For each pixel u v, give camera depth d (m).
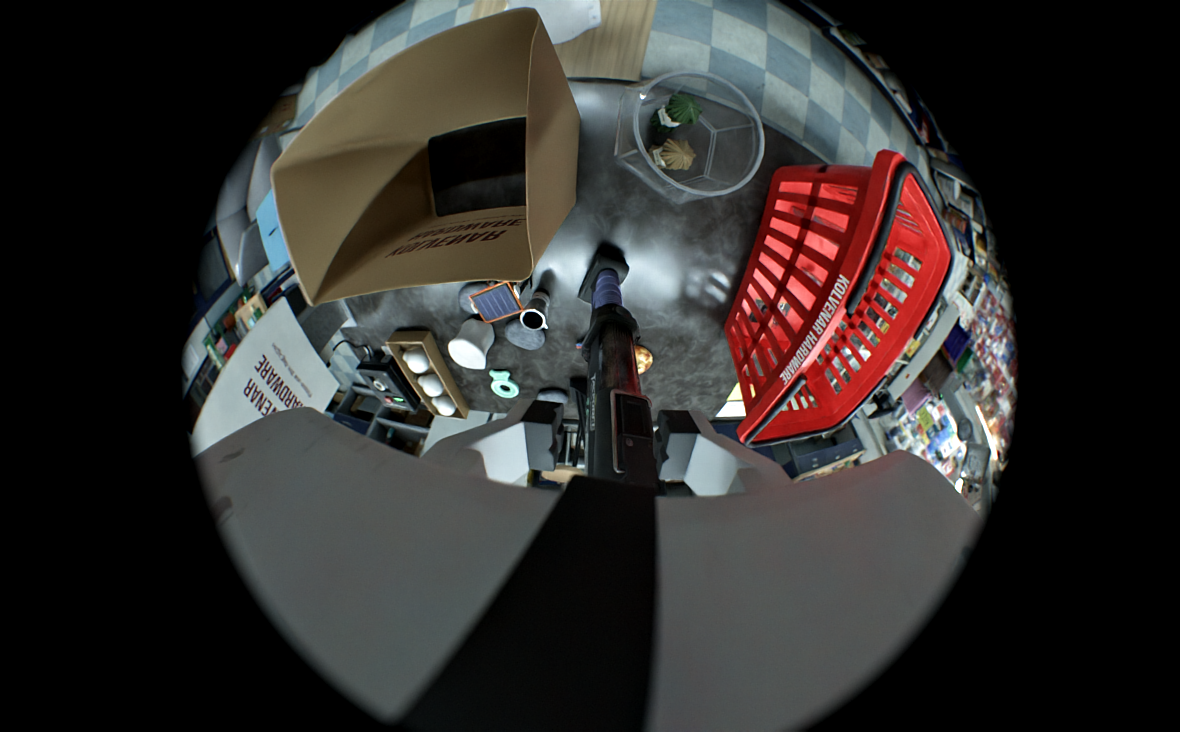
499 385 0.549
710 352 0.486
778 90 0.368
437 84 0.053
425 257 0.138
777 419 0.333
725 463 0.052
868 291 0.225
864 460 1.801
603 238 0.320
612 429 0.129
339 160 0.067
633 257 0.342
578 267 0.354
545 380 0.549
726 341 0.463
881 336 0.210
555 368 0.520
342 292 0.107
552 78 0.062
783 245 0.296
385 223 0.171
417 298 0.372
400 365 0.456
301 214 0.055
